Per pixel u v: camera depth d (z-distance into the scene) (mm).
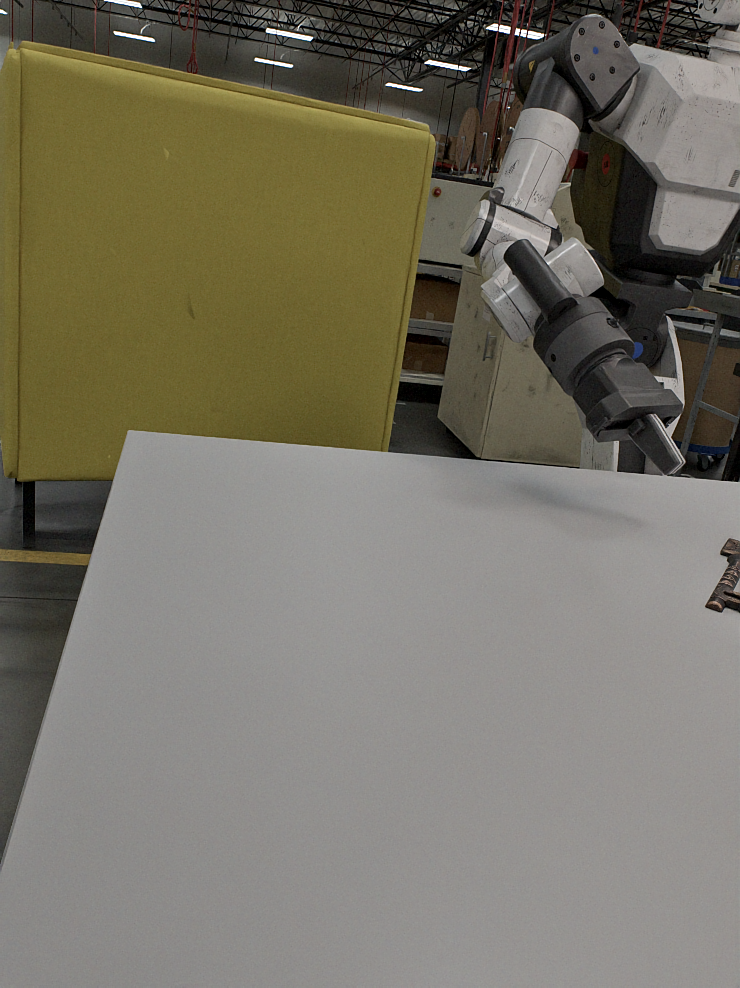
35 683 1767
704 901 370
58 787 379
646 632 623
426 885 355
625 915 355
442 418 4319
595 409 834
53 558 2334
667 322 1410
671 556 788
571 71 1133
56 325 2157
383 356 2575
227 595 581
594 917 352
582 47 1128
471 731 468
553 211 3491
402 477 902
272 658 511
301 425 2543
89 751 405
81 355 2208
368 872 357
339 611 583
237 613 559
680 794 441
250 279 2320
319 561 659
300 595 598
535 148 1155
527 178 1158
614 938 343
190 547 649
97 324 2197
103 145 2055
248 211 2253
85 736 415
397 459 965
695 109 1146
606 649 587
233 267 2289
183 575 601
